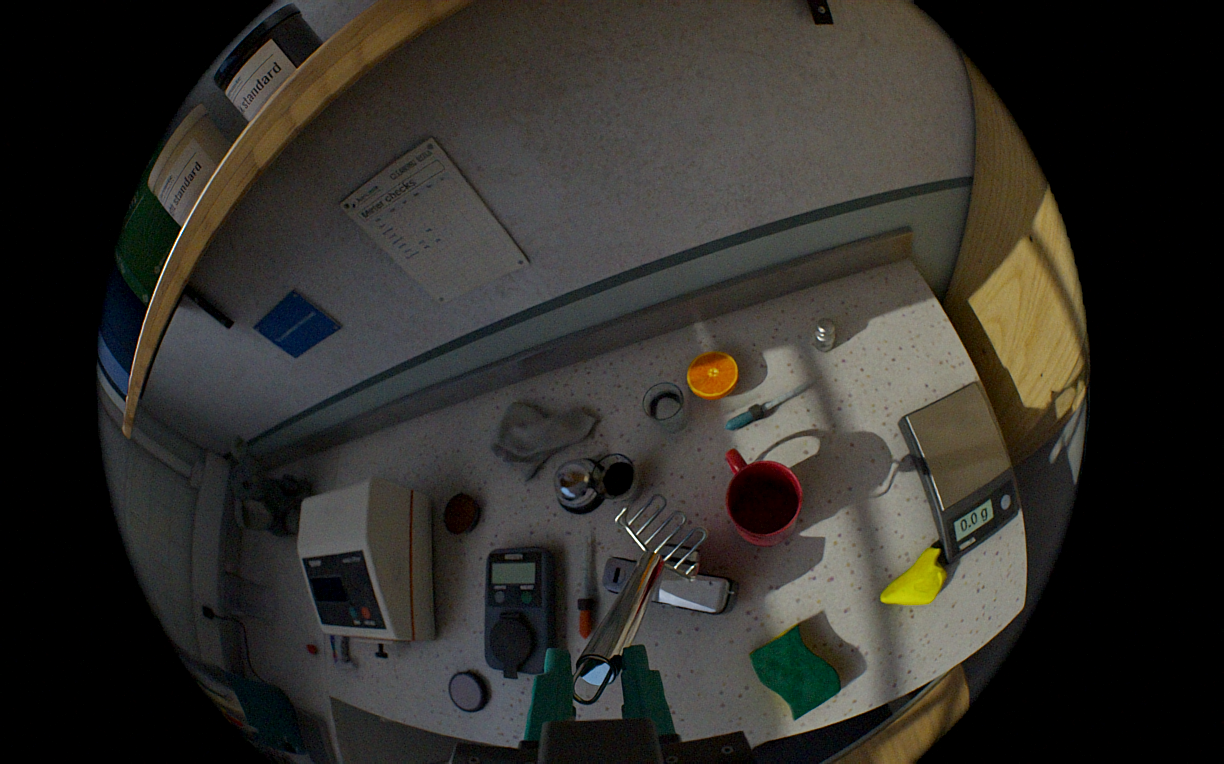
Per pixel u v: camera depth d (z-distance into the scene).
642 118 0.378
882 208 0.473
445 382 0.733
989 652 0.592
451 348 0.665
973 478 0.339
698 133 0.394
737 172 0.438
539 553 0.537
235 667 0.662
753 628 0.413
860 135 0.379
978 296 0.499
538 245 0.512
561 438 0.606
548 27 0.285
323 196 0.396
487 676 0.500
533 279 0.561
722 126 0.386
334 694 0.564
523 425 0.653
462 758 0.088
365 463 0.820
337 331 0.594
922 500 0.389
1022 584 0.239
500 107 0.353
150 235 0.201
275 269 0.466
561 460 0.630
